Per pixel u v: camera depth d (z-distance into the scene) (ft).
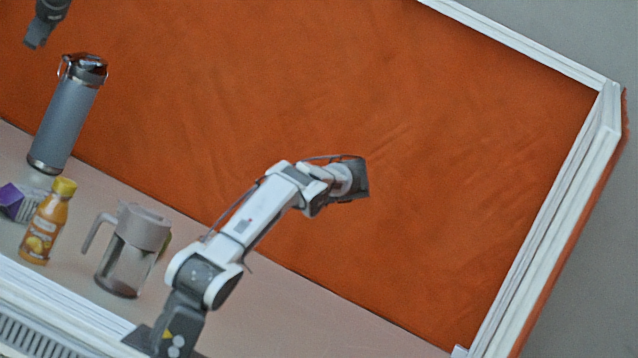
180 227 12.143
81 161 12.587
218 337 10.219
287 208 9.513
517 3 12.195
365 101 12.231
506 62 12.062
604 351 12.344
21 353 9.149
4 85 12.658
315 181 9.714
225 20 12.332
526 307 8.657
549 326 12.396
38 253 9.880
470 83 12.110
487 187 12.174
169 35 12.397
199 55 12.382
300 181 9.688
